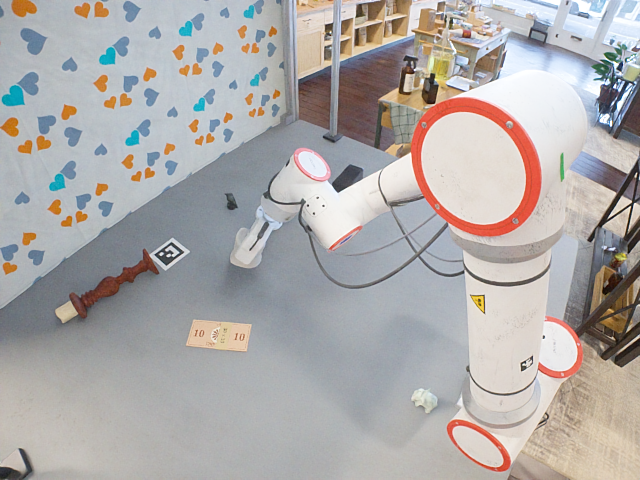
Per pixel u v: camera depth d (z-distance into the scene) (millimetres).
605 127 3745
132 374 670
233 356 719
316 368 707
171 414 619
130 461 541
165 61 884
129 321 762
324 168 654
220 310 799
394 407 649
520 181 229
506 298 313
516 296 308
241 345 735
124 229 978
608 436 1293
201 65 992
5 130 609
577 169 2939
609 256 1914
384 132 3186
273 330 768
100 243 935
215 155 1227
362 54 4764
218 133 1189
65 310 709
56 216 811
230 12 970
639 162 1682
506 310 319
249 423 620
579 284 1963
